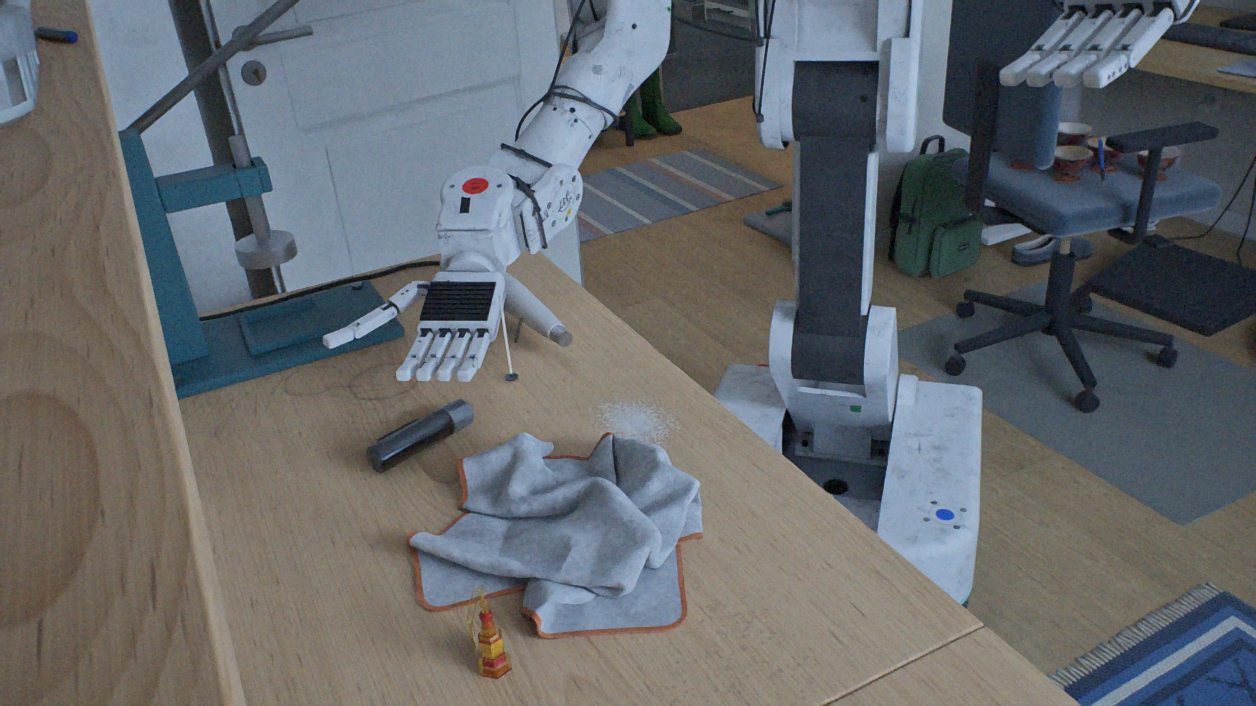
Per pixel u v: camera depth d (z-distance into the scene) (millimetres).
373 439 978
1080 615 1907
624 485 847
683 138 4705
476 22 2382
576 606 752
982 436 2439
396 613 763
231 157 2346
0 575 209
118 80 1187
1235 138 3251
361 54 2240
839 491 2009
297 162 2239
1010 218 2468
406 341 1155
